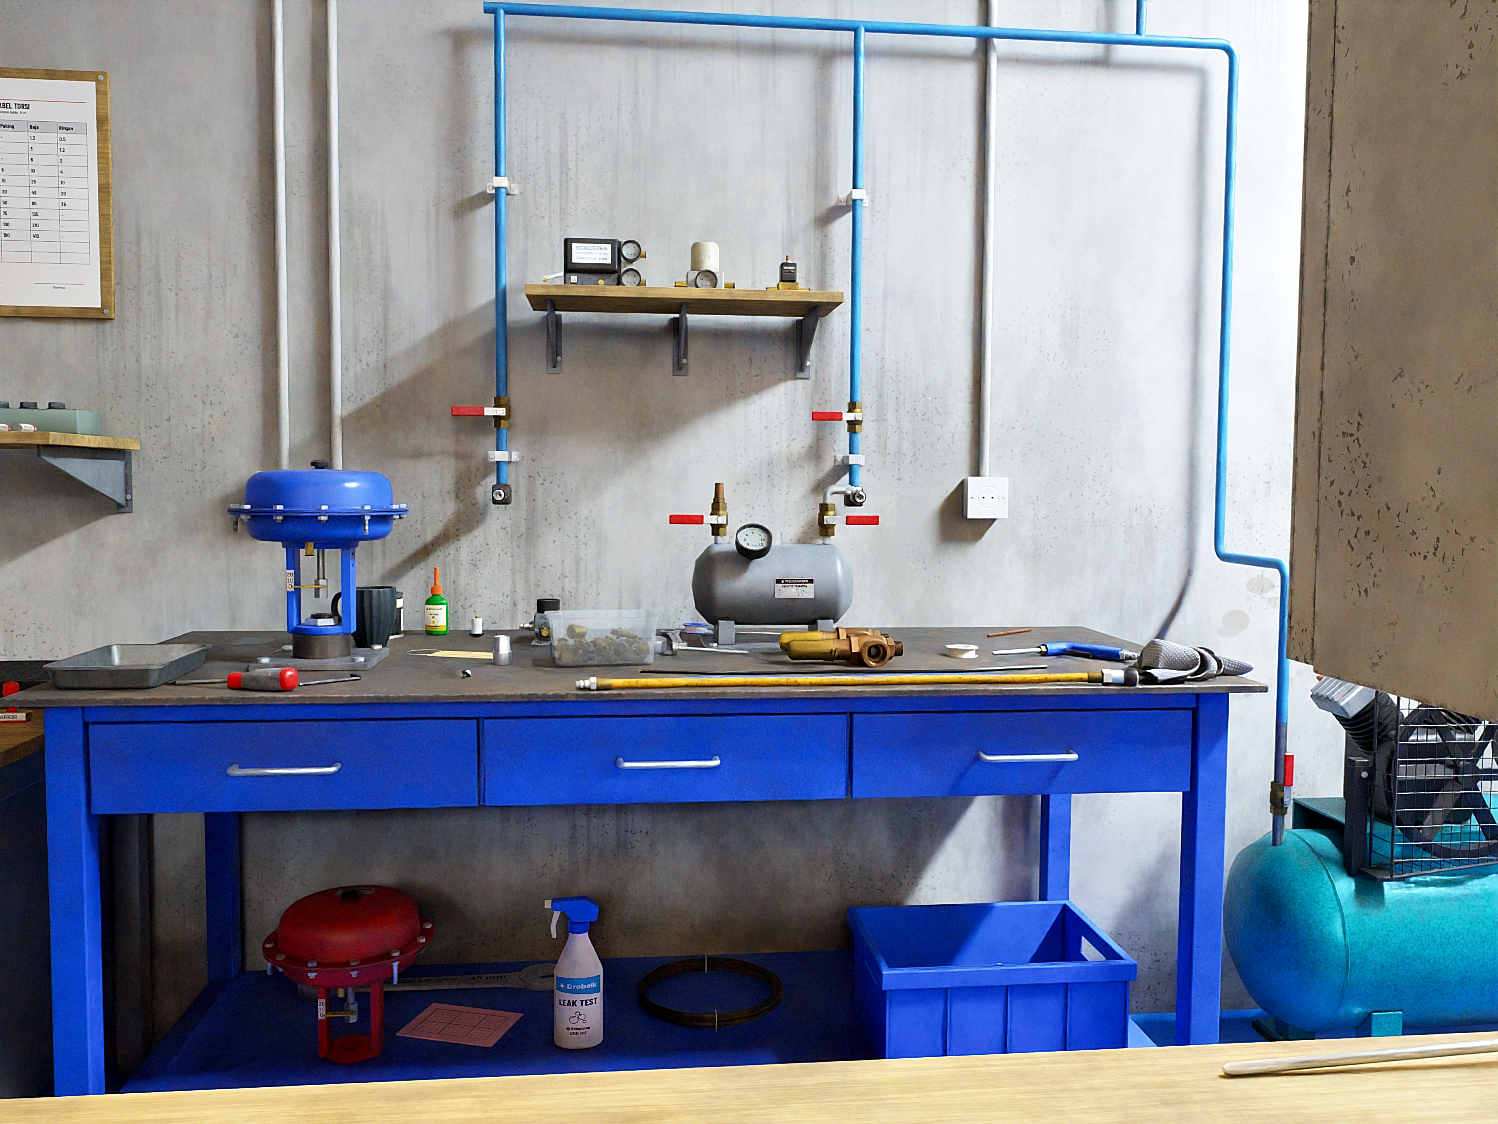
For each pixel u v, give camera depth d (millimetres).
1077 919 2189
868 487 2525
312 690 1726
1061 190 2532
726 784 1802
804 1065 606
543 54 2401
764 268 2474
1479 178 360
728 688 1770
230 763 1722
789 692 1759
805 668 1966
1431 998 2209
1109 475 2581
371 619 2118
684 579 2495
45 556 2356
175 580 2385
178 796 1717
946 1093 579
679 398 2471
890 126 2485
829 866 2565
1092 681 1819
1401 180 396
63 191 2308
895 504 2534
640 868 2521
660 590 2491
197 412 2371
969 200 2512
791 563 2197
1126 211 2550
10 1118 550
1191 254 2571
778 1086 585
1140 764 1871
